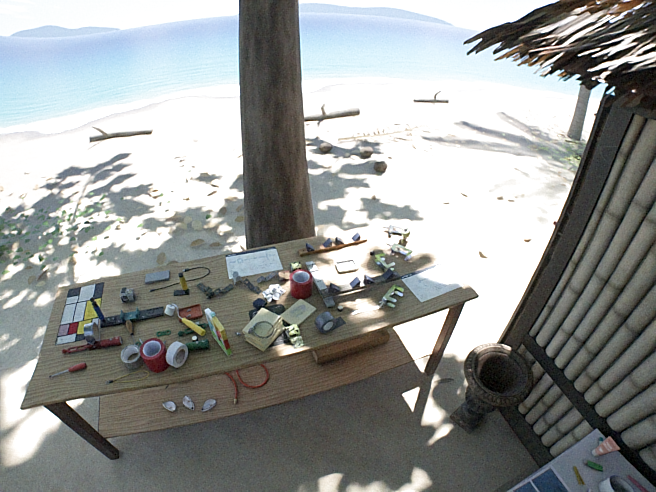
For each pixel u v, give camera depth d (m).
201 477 1.614
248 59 1.974
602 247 1.244
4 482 1.463
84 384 1.205
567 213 1.546
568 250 1.414
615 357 1.220
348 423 1.979
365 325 1.611
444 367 2.325
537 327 1.670
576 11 0.994
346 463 1.766
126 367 1.314
